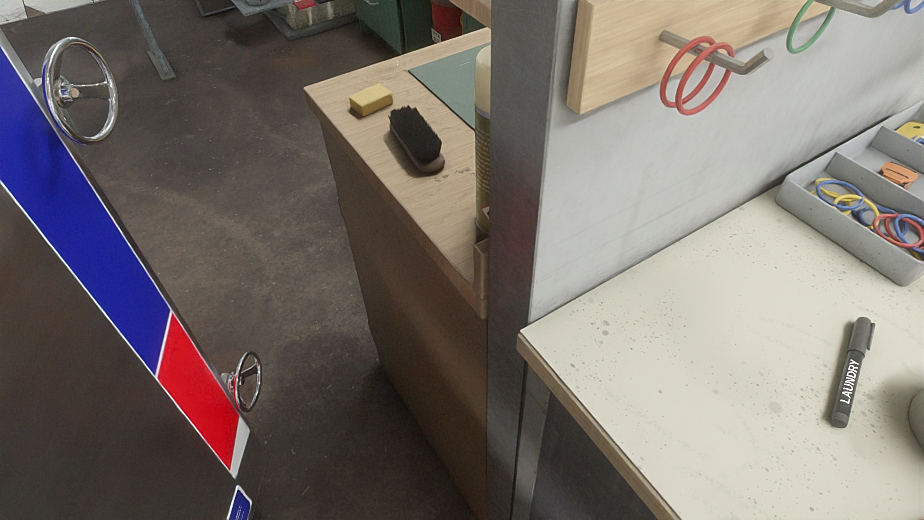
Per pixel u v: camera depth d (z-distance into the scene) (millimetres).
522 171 488
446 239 752
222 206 2080
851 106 734
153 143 2343
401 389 1489
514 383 724
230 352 1662
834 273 649
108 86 715
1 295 606
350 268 1869
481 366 825
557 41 383
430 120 931
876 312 612
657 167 561
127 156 2288
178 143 2340
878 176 703
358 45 2852
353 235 1205
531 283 564
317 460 1442
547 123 429
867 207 701
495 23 431
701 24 427
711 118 560
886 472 499
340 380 1594
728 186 680
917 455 508
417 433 1485
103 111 2505
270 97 2554
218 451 1099
